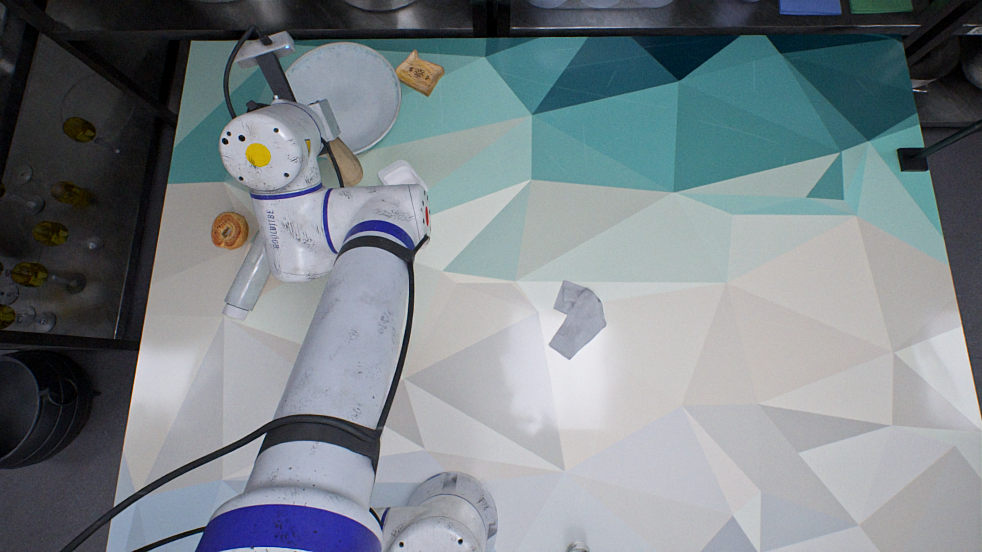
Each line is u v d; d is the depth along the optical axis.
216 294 1.150
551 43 1.282
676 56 1.265
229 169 0.612
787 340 1.097
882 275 1.125
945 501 1.016
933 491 1.021
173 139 2.075
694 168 1.195
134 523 1.041
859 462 1.037
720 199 1.175
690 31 1.348
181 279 1.160
